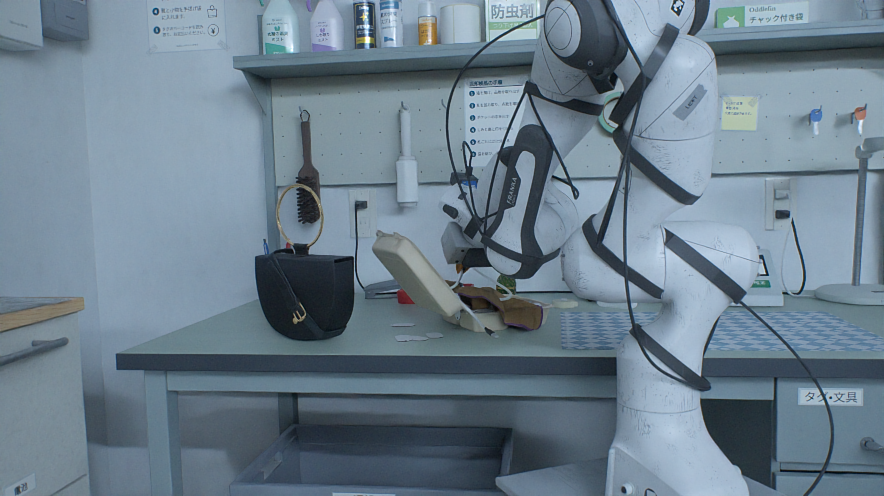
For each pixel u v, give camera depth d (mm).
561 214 1174
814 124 1677
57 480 1183
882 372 1087
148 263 2042
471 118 1839
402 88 1860
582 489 1072
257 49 1943
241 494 1460
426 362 1190
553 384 1199
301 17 1917
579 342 1247
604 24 840
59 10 1808
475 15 1700
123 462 2107
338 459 1817
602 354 1161
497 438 1753
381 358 1201
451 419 1950
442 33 1716
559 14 860
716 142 1758
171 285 2037
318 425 1815
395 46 1734
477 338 1311
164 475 1313
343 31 1794
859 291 1572
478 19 1711
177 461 1334
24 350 1055
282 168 1926
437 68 1828
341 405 1993
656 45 833
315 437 1814
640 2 856
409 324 1458
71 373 1221
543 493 1062
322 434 1811
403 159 1815
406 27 1878
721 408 1514
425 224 1915
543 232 1138
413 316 1556
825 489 1144
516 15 1695
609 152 1797
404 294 1720
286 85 1905
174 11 1966
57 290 1906
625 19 847
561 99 1014
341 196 1943
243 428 2042
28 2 1692
